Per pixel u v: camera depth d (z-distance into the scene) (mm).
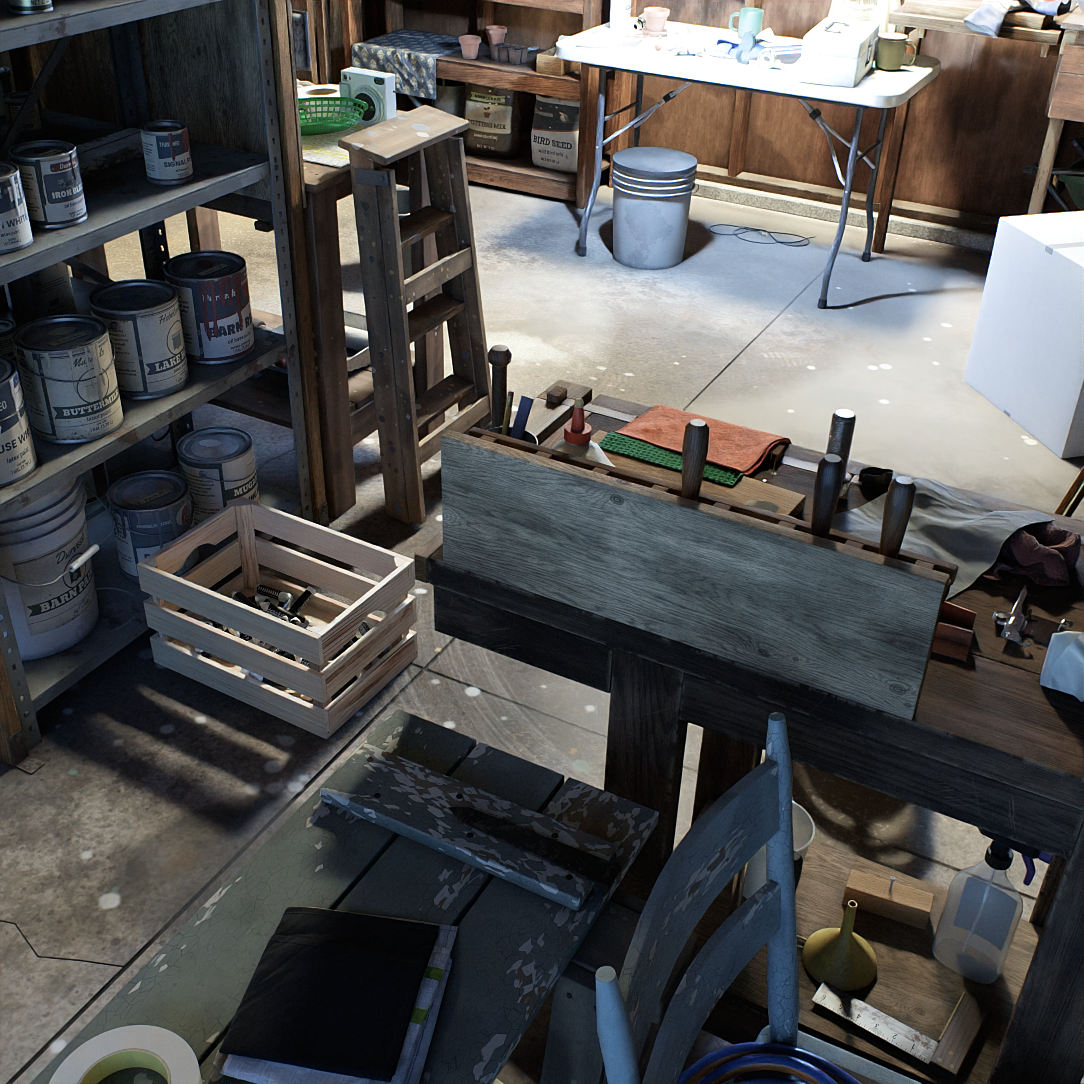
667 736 1493
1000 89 4727
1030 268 3558
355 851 1358
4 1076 1875
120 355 2509
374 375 3004
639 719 1501
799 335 4196
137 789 2373
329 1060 1127
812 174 5218
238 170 2530
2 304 2897
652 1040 1398
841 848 2298
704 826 1167
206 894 2170
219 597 2463
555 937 1271
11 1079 1874
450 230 3091
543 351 4037
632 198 4516
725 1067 1411
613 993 987
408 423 3019
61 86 2875
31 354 2306
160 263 2924
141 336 2491
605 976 986
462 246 3098
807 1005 1708
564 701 2617
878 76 4110
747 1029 1739
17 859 2223
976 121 4820
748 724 1424
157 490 2726
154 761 2437
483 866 1335
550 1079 1312
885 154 4953
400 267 2842
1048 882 1790
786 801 1278
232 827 2300
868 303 4441
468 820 1371
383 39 5443
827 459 1242
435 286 2985
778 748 1251
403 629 2638
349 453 3141
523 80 5045
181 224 4914
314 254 2795
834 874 1902
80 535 2495
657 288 4503
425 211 3049
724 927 1263
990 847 1658
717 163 5391
